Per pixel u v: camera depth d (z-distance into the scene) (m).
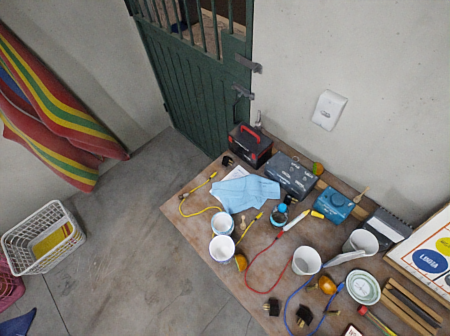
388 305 0.683
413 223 0.822
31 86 1.224
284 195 0.919
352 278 0.738
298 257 0.784
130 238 1.741
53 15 1.225
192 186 0.975
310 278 0.753
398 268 0.735
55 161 1.518
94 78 1.556
